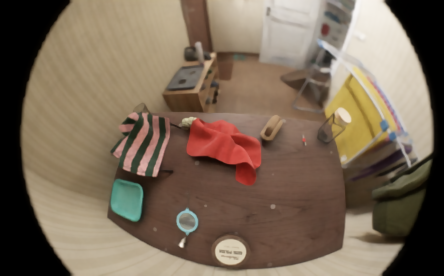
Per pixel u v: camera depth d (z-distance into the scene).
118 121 0.452
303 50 1.530
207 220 0.219
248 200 0.236
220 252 0.164
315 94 1.524
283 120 0.333
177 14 0.676
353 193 0.664
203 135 0.298
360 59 0.524
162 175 0.271
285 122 0.330
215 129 0.314
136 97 0.558
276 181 0.252
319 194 0.222
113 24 0.228
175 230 0.205
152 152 0.293
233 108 1.423
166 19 0.581
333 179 0.234
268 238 0.190
